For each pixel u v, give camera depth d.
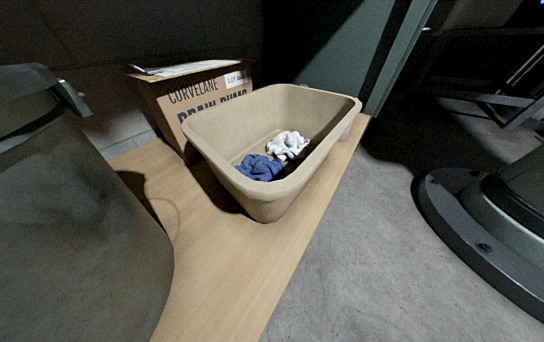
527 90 0.911
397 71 0.464
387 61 0.444
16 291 0.060
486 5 0.653
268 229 0.238
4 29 0.243
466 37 0.984
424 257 0.339
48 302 0.070
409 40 0.392
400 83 1.347
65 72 0.312
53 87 0.100
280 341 0.256
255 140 0.422
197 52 0.510
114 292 0.106
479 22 0.681
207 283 0.187
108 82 0.370
